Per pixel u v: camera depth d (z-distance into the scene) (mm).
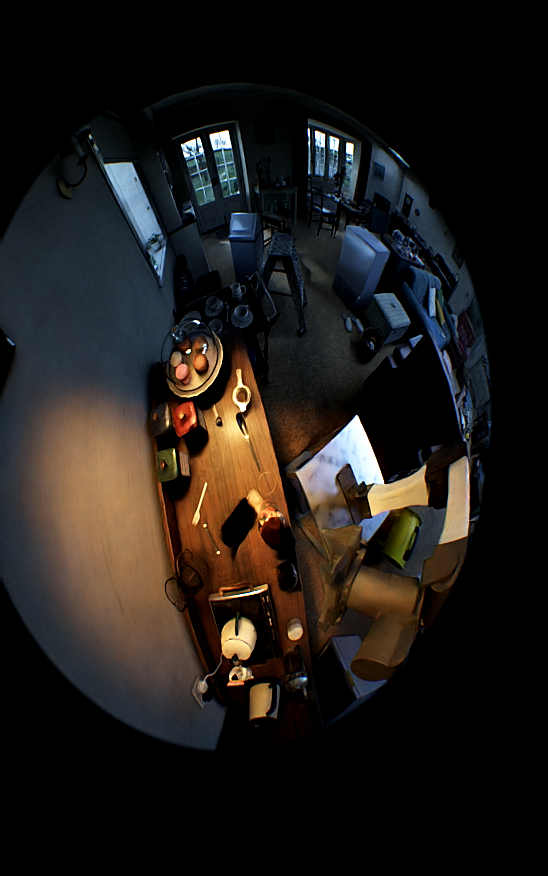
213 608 414
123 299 561
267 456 578
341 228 2233
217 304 995
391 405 918
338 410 1362
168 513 539
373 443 1182
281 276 1972
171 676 178
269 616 371
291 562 453
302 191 1928
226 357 724
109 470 363
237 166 1704
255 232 1342
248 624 342
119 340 516
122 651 129
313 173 1877
